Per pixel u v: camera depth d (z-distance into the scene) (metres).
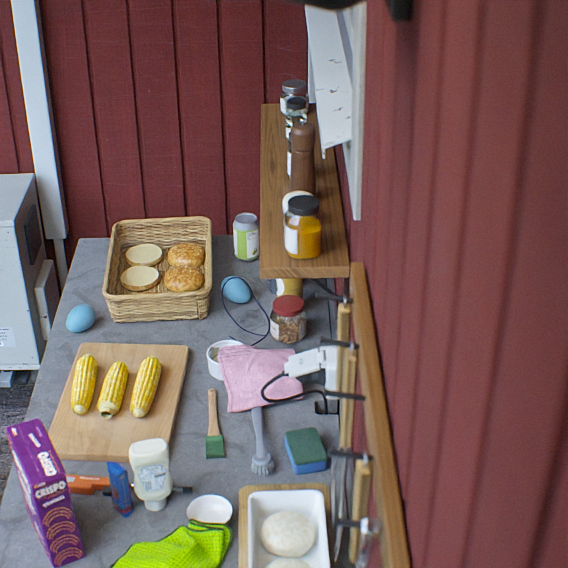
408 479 1.029
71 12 2.745
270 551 1.643
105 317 2.288
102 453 1.869
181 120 2.957
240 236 2.435
